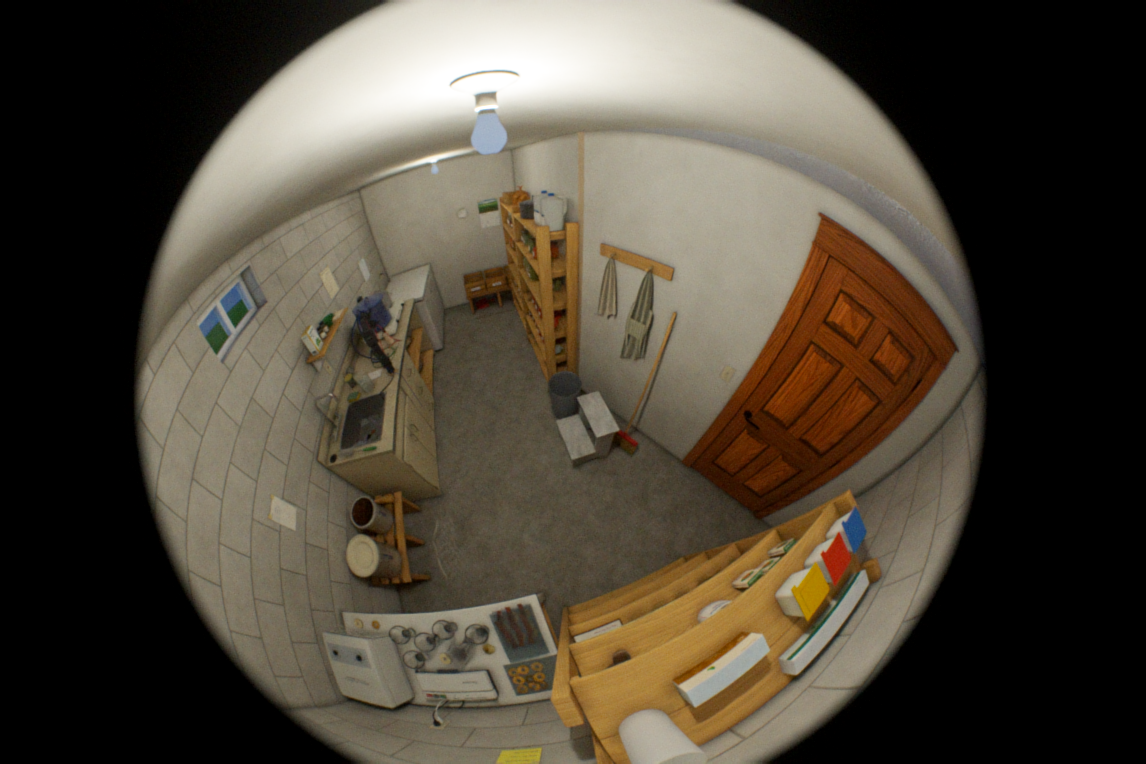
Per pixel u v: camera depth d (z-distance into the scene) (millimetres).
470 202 2874
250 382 710
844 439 892
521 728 374
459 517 1933
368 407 1703
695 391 1676
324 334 1408
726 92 154
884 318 482
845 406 835
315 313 1429
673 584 919
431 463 2005
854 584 241
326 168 373
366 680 403
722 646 311
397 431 1576
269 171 126
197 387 304
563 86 273
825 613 250
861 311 586
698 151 746
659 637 557
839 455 948
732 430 1589
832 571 284
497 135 279
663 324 1567
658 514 1917
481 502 2027
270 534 580
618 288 1657
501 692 631
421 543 1708
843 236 486
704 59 83
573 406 2385
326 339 1420
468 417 2593
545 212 1466
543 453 2326
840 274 600
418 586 1513
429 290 3064
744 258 948
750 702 159
